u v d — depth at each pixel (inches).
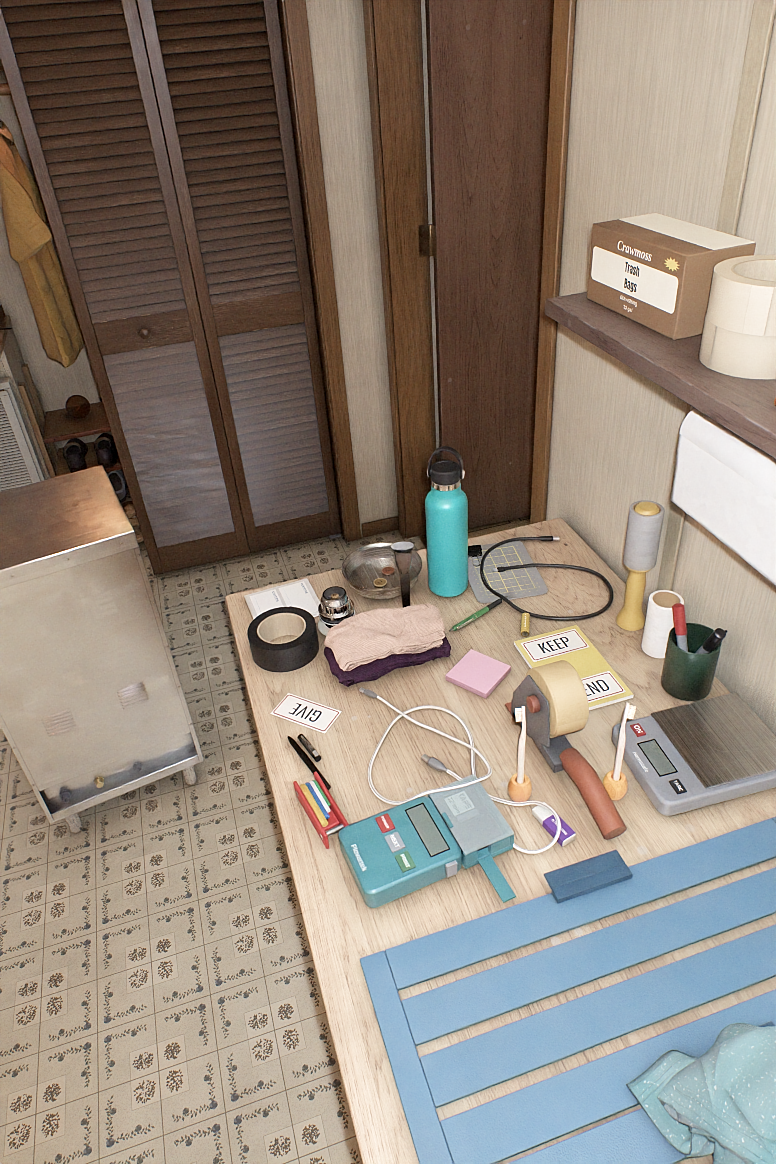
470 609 55.51
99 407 131.41
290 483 112.56
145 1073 60.37
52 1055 61.88
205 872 74.20
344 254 95.62
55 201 84.90
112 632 67.80
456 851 38.16
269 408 105.27
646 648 50.43
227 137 86.70
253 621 52.98
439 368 102.75
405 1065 31.74
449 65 83.53
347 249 95.41
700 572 48.35
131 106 82.62
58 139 82.36
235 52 82.85
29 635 64.37
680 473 38.40
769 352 31.72
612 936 35.46
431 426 108.64
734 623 46.27
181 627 104.32
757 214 37.33
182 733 77.10
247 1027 62.61
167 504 108.41
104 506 67.44
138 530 119.02
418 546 116.05
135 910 71.51
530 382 107.19
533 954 35.04
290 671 51.55
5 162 96.79
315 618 55.85
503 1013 33.20
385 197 90.49
